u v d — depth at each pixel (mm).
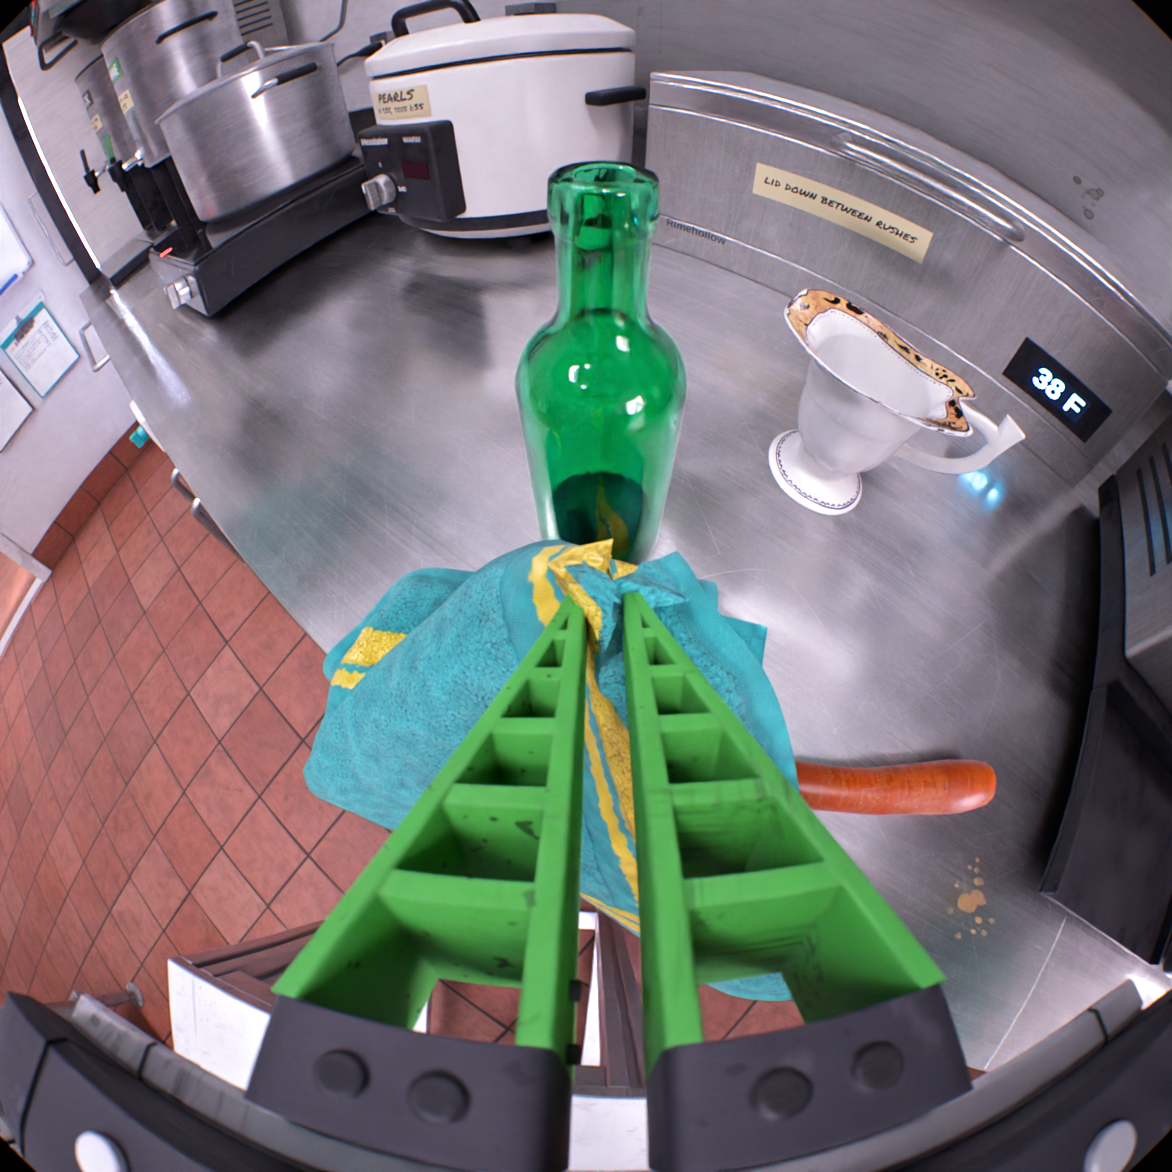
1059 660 226
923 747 212
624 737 126
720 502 277
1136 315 149
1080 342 206
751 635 238
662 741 67
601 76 266
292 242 421
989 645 234
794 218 309
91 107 253
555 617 102
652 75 256
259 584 1271
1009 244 201
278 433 313
